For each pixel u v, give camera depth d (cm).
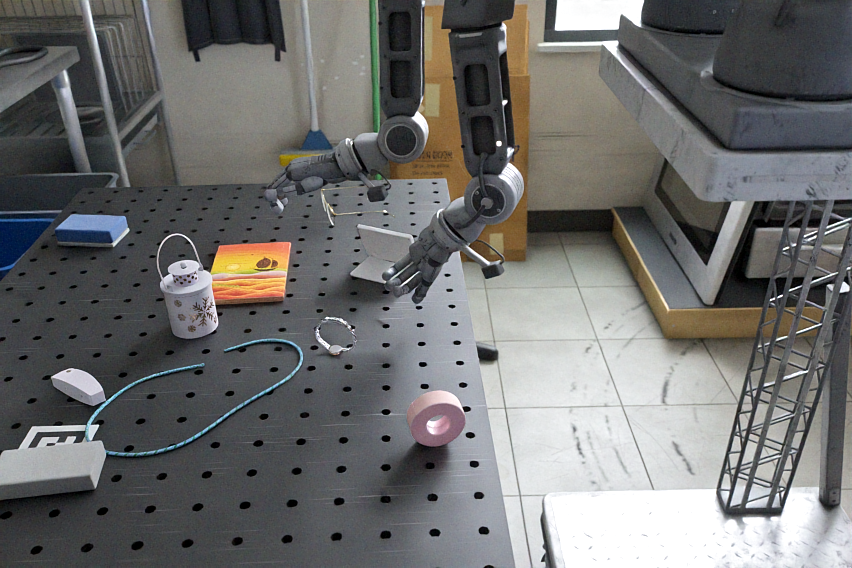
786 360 134.6
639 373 225.2
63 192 219.0
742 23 67.5
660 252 265.6
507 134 101.0
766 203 228.9
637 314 253.2
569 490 185.0
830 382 139.6
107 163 232.9
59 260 136.4
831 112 66.1
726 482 186.7
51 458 88.7
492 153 98.1
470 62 93.0
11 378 106.9
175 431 96.3
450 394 92.2
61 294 126.1
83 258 137.0
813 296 239.2
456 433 92.9
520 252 284.8
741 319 237.3
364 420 97.8
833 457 149.0
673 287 244.8
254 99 277.2
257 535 81.7
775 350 234.5
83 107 243.6
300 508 84.9
